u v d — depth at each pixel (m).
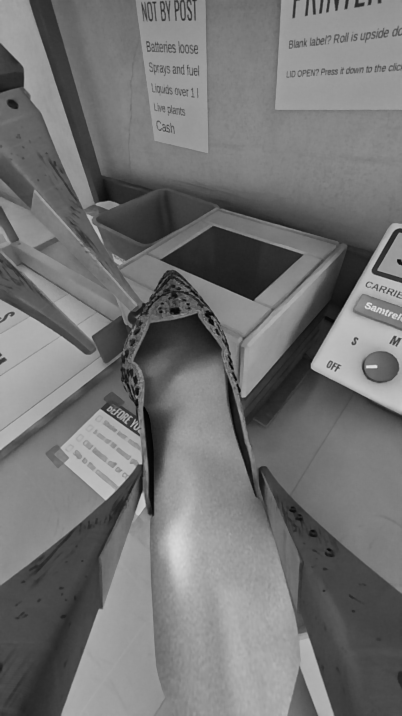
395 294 0.303
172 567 0.131
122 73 0.599
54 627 0.076
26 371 0.491
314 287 0.345
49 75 0.736
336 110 0.414
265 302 0.310
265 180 0.539
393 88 0.365
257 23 0.413
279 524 0.125
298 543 0.108
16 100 0.147
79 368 0.487
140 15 0.507
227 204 0.624
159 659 0.115
